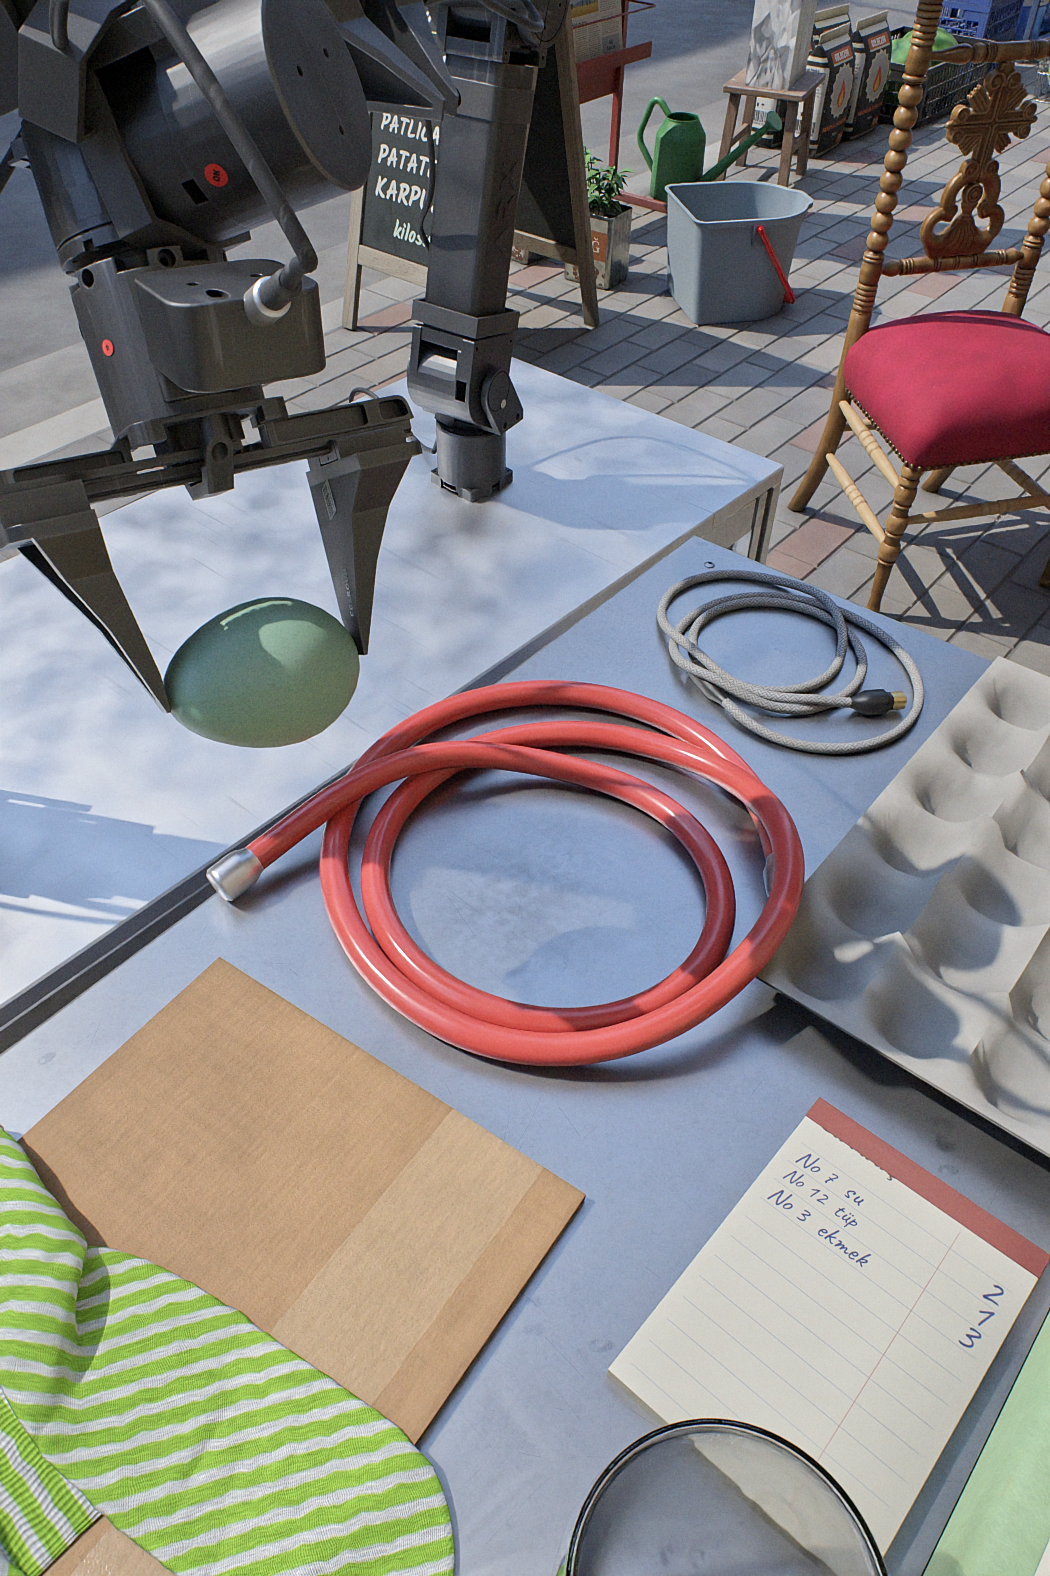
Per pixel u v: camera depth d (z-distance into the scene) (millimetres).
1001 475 2493
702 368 2848
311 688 435
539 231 2903
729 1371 419
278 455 438
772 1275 445
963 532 2328
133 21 346
